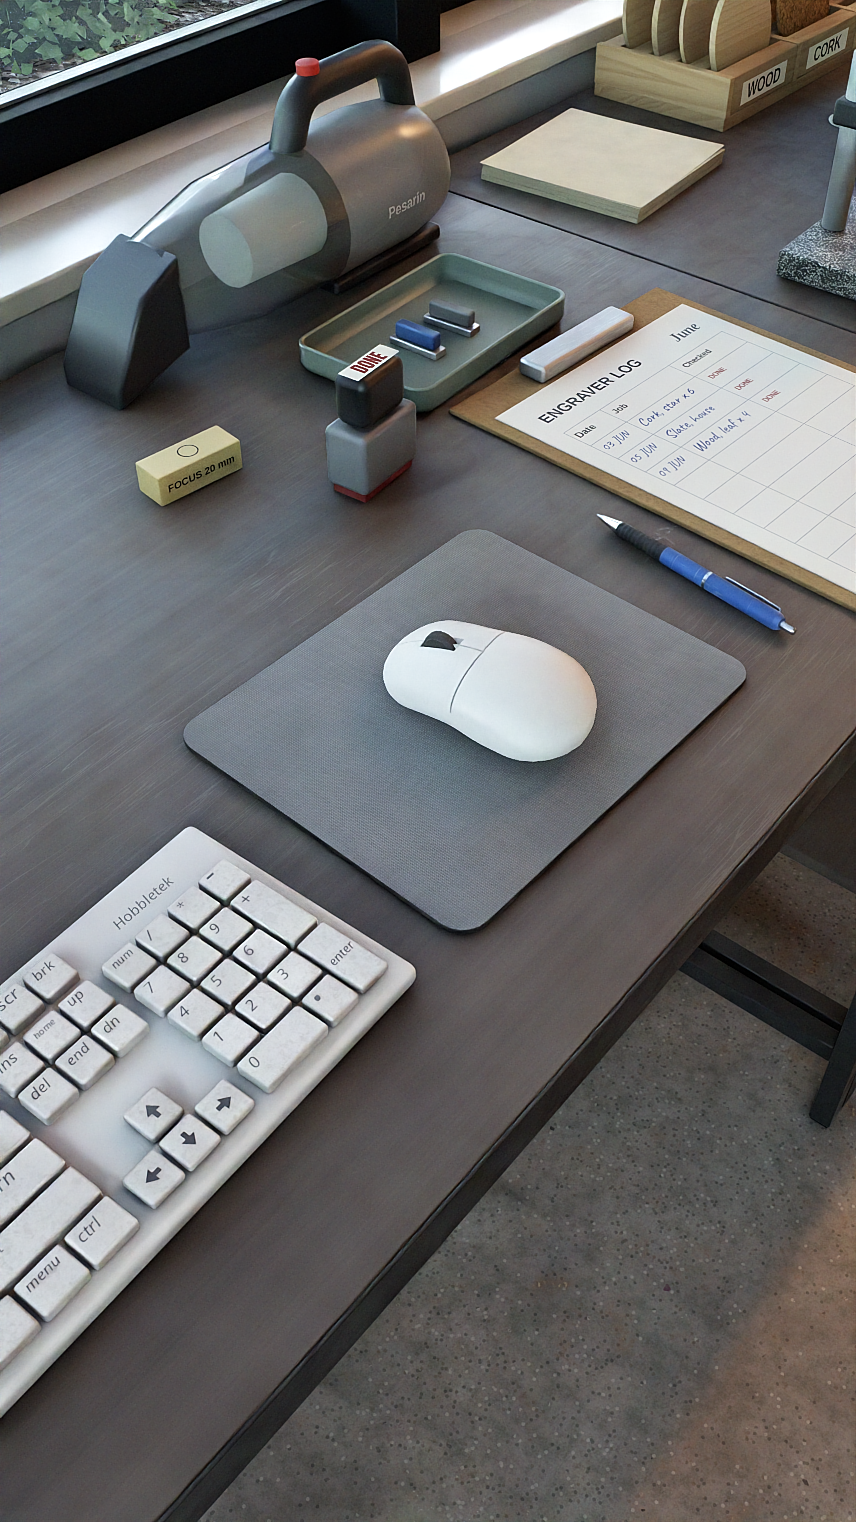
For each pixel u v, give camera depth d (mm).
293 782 663
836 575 770
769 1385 1296
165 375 931
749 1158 1462
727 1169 1454
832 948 1653
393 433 814
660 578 776
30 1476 449
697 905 615
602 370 923
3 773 674
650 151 1159
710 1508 1220
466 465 854
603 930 606
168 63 1094
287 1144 535
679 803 658
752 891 1714
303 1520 1216
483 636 681
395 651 700
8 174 1028
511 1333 1334
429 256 1050
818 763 676
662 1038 1567
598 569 782
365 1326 526
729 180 1148
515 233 1077
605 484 834
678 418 882
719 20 1184
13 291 923
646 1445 1259
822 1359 1313
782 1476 1238
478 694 659
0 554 795
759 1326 1336
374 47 953
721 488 828
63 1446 456
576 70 1319
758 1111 1501
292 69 1199
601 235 1075
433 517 817
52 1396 468
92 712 703
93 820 652
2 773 674
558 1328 1337
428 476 846
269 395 912
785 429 873
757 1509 1219
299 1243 507
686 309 982
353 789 660
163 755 682
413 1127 540
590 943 601
